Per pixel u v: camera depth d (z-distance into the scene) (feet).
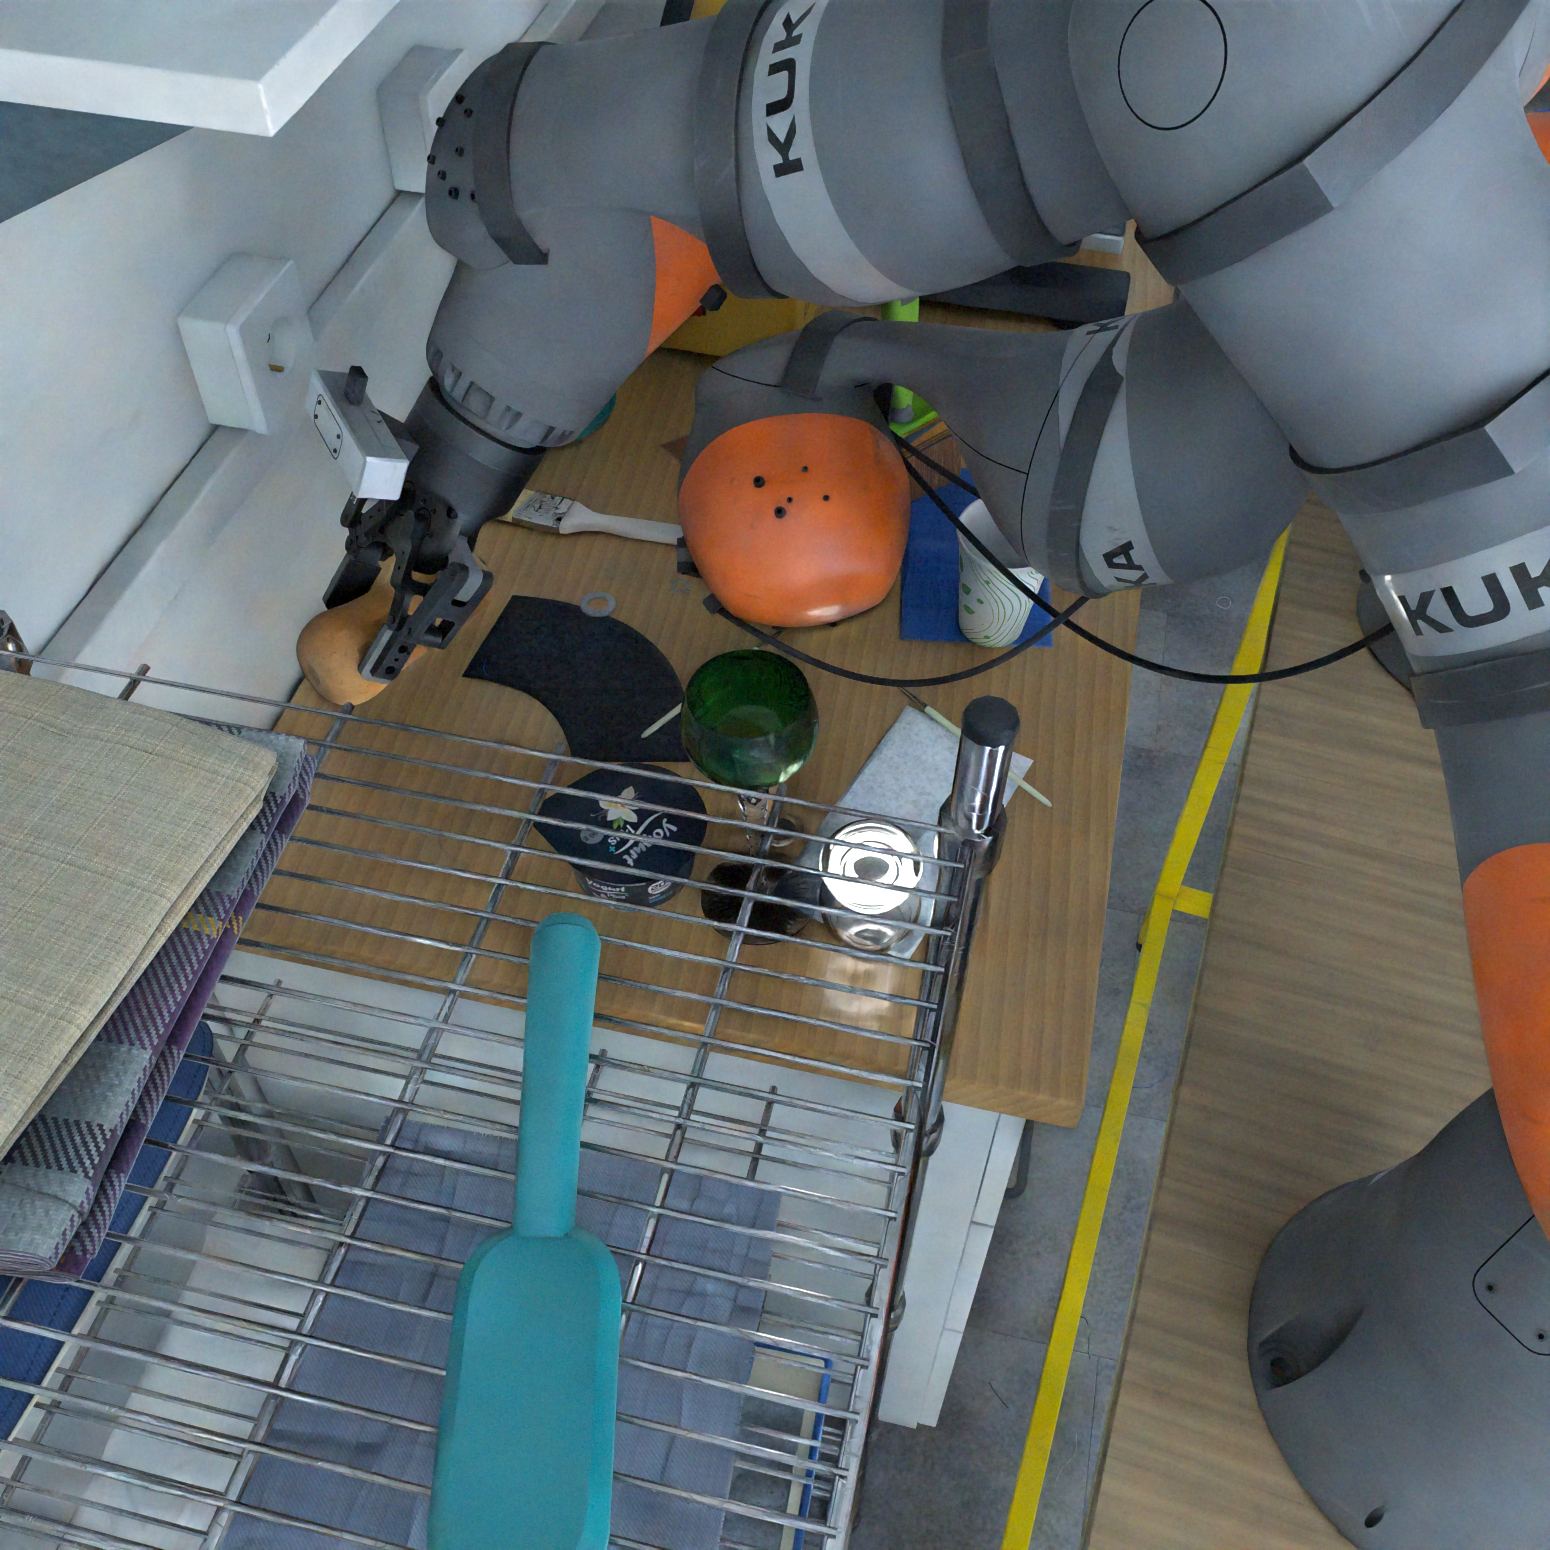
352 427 2.620
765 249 2.162
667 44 2.184
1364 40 1.424
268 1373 3.453
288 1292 3.556
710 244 2.183
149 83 1.919
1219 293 1.610
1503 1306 2.217
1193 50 1.468
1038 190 1.987
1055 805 3.707
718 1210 2.799
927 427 4.277
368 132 3.809
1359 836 3.606
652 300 2.553
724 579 2.658
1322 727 3.835
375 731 3.828
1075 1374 5.408
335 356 3.673
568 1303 1.675
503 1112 3.901
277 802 2.127
